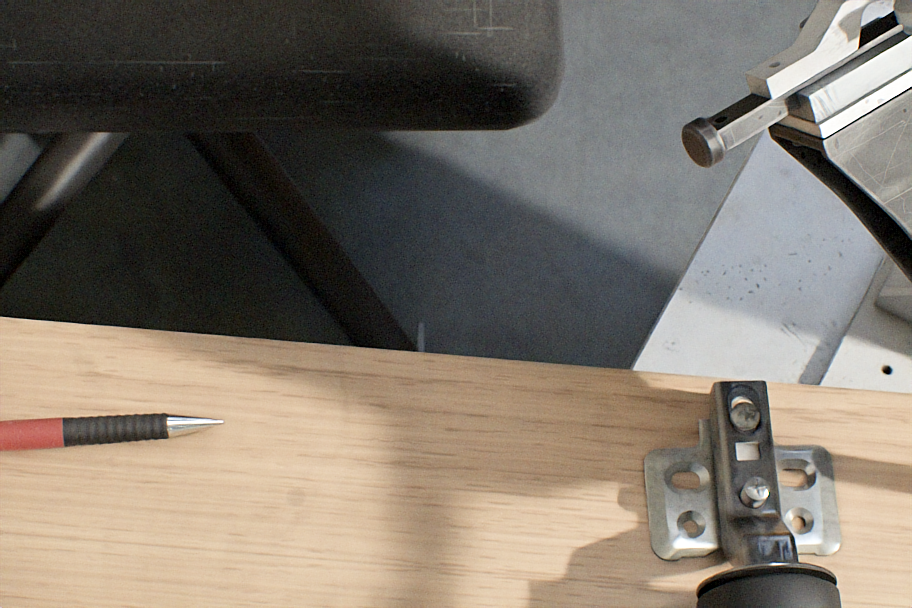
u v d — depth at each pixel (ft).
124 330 2.524
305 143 5.435
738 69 5.584
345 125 3.784
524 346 5.240
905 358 3.525
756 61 5.596
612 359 5.237
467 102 3.744
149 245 5.299
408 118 3.765
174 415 2.454
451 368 2.524
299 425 2.486
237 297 5.255
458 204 5.386
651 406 2.517
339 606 2.402
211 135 4.930
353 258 5.312
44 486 2.441
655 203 5.415
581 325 5.270
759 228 3.645
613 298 5.303
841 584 2.441
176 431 2.450
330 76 3.704
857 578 2.444
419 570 2.423
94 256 5.280
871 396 2.536
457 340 5.237
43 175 4.874
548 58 3.749
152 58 3.687
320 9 3.731
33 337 2.514
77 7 3.708
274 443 2.475
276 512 2.442
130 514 2.433
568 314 5.280
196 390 2.497
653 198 5.420
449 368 2.524
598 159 5.457
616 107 5.521
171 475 2.454
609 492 2.471
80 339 2.515
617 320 5.280
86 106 3.709
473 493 2.463
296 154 5.421
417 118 3.766
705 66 5.583
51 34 3.684
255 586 2.406
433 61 3.714
